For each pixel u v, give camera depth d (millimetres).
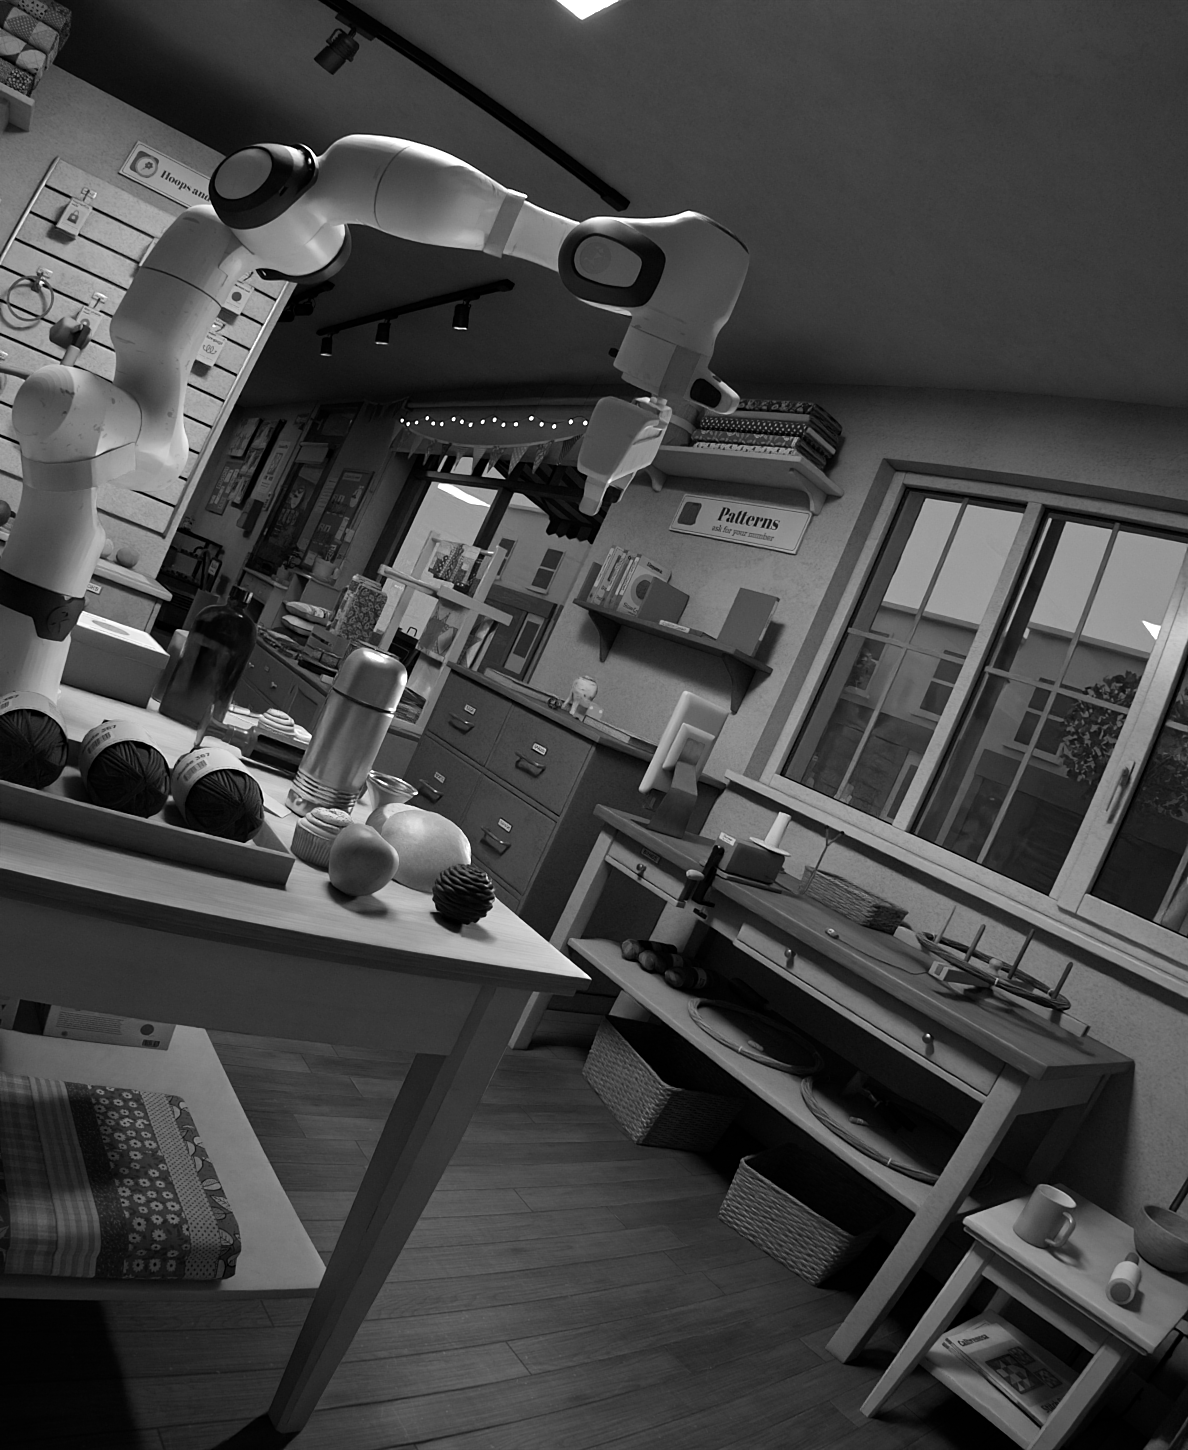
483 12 1804
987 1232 1346
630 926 3069
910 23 1366
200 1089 1298
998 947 2238
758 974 2772
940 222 1981
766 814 2941
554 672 4001
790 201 2191
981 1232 1353
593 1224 1793
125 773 719
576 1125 2232
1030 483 2606
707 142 2066
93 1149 935
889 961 1921
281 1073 1884
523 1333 1357
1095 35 1194
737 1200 1981
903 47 1439
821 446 3044
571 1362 1321
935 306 2393
